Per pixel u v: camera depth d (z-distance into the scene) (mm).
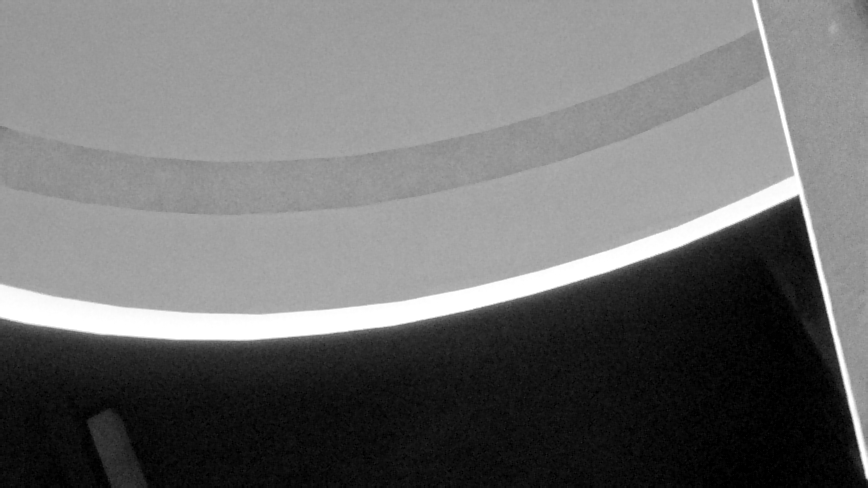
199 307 192
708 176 218
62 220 188
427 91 218
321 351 2373
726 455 3124
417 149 214
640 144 221
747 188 217
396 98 217
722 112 222
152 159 197
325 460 2603
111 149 194
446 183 215
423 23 224
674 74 221
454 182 216
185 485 2509
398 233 210
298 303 199
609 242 214
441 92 219
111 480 2227
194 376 2305
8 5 198
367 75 218
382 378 2485
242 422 2436
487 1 227
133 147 196
